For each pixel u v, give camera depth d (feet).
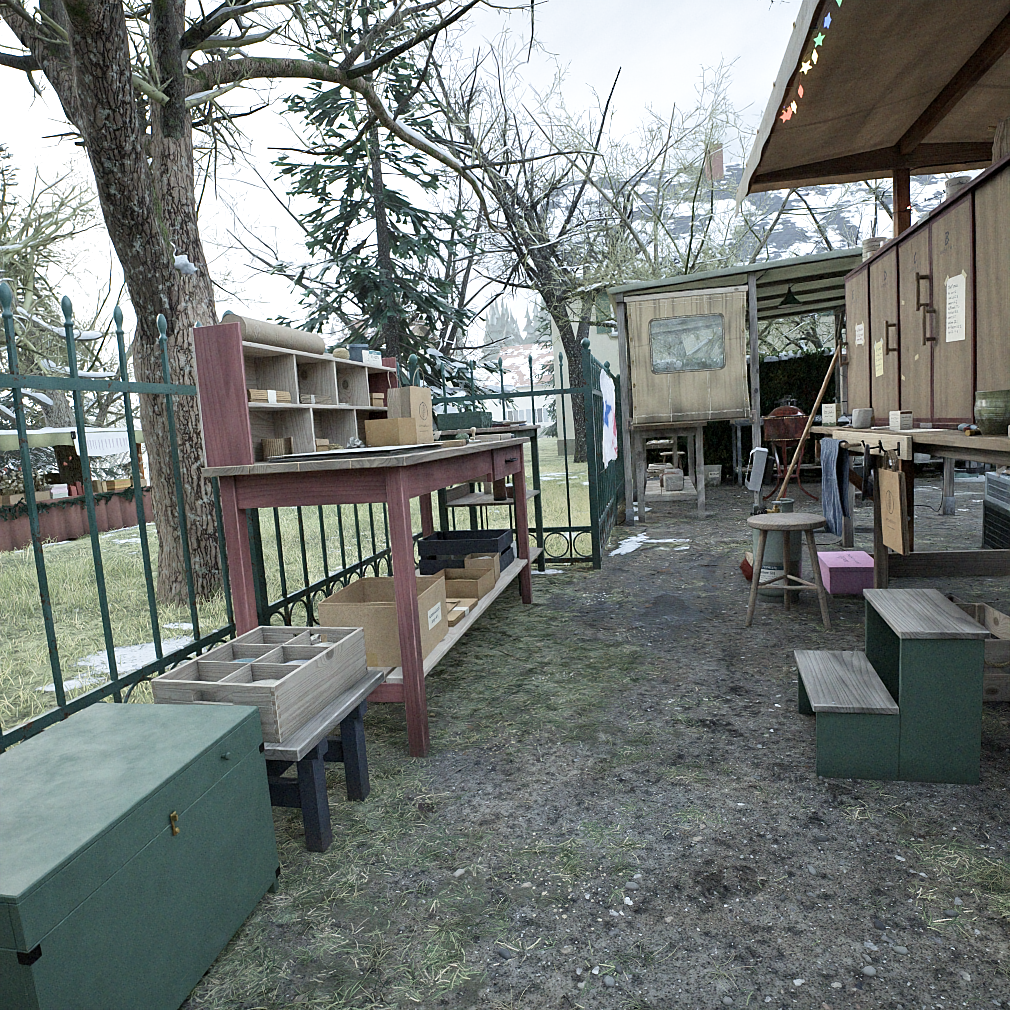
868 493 8.073
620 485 22.926
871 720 5.360
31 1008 2.632
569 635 9.786
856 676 5.950
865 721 5.374
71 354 6.010
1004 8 7.148
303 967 3.840
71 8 9.885
